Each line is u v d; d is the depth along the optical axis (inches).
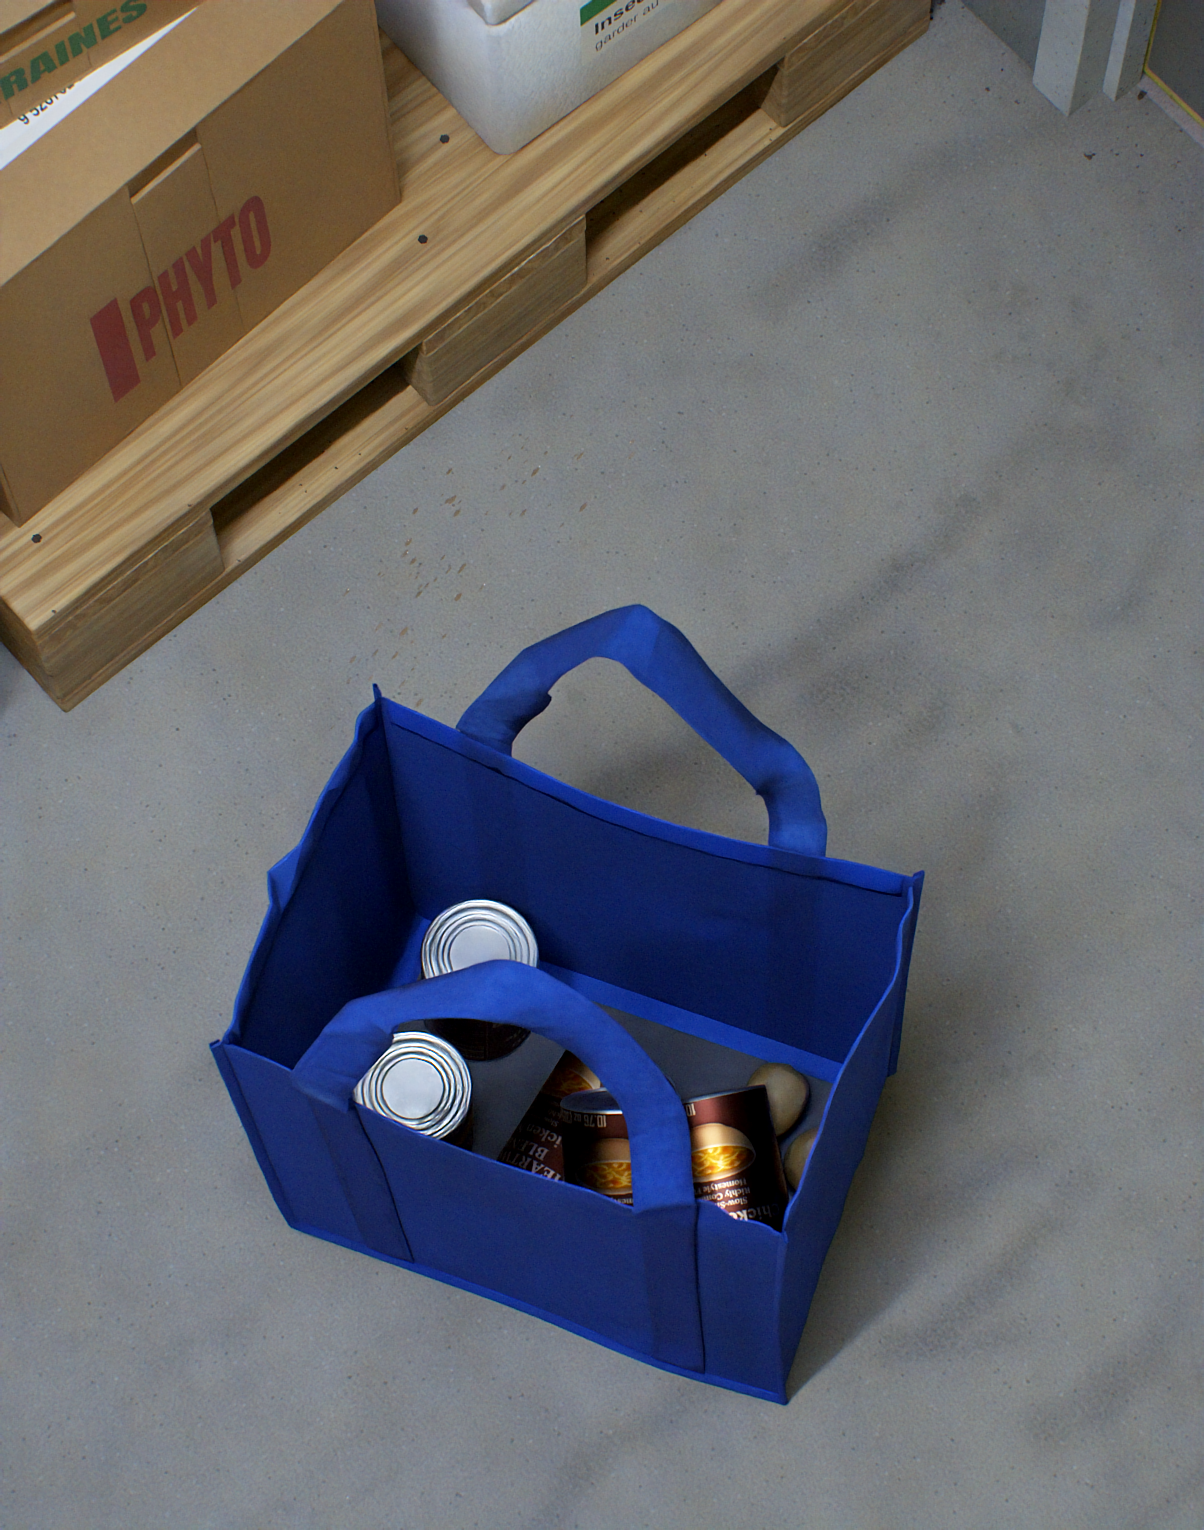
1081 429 103.07
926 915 98.07
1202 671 100.47
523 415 103.38
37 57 86.56
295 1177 90.63
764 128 105.56
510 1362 93.93
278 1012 85.80
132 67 88.59
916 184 105.86
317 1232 94.98
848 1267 94.72
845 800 99.24
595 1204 80.85
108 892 98.50
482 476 102.73
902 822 99.00
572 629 78.44
